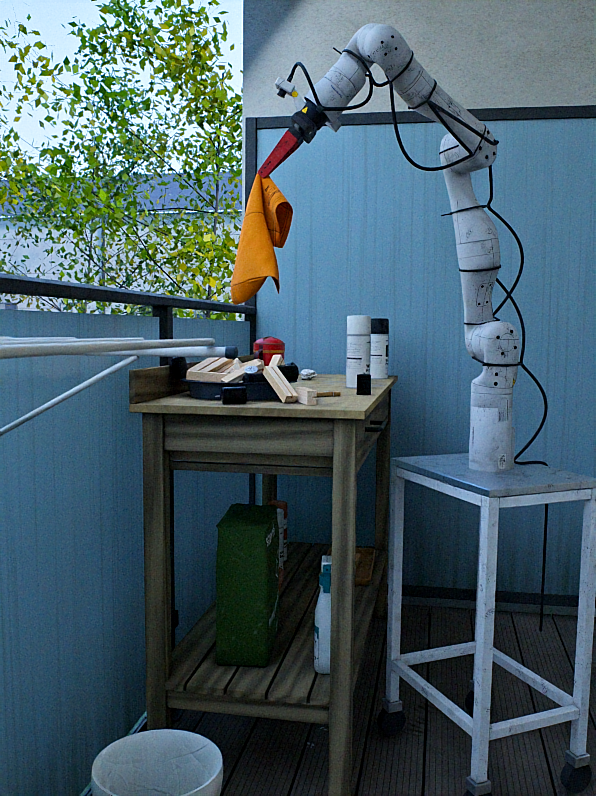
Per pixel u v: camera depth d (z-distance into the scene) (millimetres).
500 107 2678
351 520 1517
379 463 2611
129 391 1559
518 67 2654
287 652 1826
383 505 2621
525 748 1818
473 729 1531
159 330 1877
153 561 1604
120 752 1339
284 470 1582
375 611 2659
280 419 1536
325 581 1646
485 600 1488
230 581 1688
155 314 1875
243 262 1474
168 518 1624
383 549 2634
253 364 1701
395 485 1817
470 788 1531
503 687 2139
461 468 1696
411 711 2001
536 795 1627
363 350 2015
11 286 1170
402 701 2056
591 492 1568
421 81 1467
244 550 1682
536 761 1760
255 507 1864
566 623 2615
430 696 1688
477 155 1562
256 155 2715
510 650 2392
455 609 2750
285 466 1587
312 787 1658
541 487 1515
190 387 1713
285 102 2816
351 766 1741
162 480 1585
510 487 1491
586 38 2604
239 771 1717
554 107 2509
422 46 2708
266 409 1509
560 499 1538
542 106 2651
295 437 1534
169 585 1639
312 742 1845
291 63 2800
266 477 2690
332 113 1437
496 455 1655
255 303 2759
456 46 2687
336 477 1515
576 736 1622
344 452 1508
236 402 1569
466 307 1682
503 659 1864
